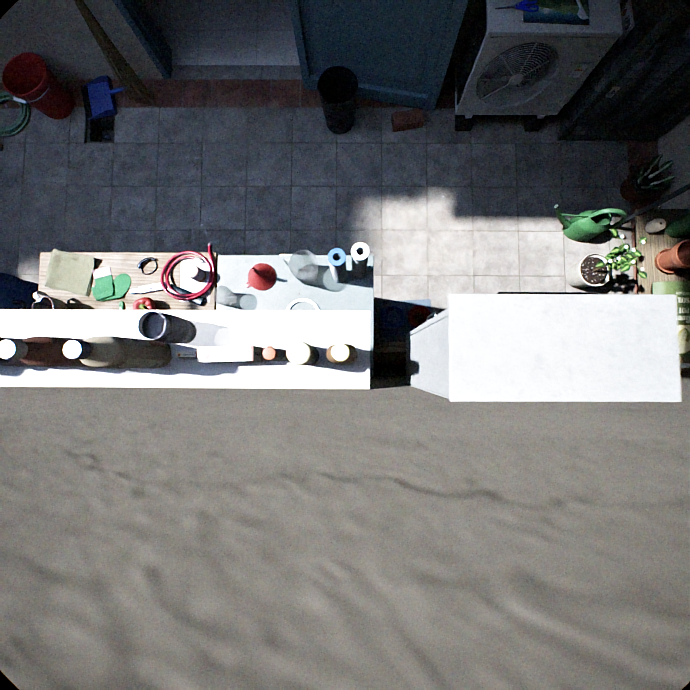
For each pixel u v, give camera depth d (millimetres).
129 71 2250
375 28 1827
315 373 862
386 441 264
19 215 2257
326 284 1411
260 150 2276
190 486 162
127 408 452
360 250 1201
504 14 1607
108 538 113
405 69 2039
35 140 2288
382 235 2239
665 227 2032
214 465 197
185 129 2287
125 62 2037
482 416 396
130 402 525
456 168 2262
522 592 87
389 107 2290
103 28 1958
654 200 2243
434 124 2280
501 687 61
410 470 190
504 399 560
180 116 2292
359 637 72
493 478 176
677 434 291
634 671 63
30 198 2265
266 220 2248
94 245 2245
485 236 2235
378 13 1748
